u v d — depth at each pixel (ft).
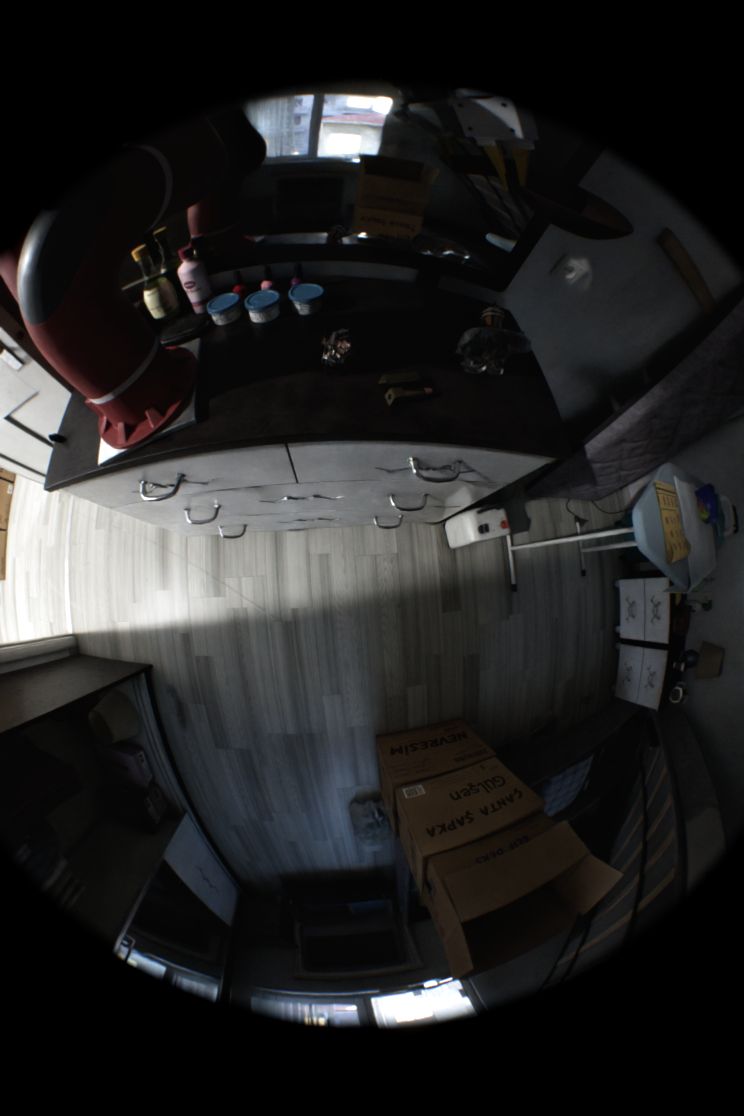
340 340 0.962
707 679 2.007
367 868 3.038
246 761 3.129
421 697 3.646
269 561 3.552
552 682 4.016
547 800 2.941
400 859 2.580
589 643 4.248
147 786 2.213
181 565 3.342
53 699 1.173
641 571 4.321
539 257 0.893
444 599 3.854
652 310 0.783
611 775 3.392
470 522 3.205
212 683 3.224
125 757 2.191
